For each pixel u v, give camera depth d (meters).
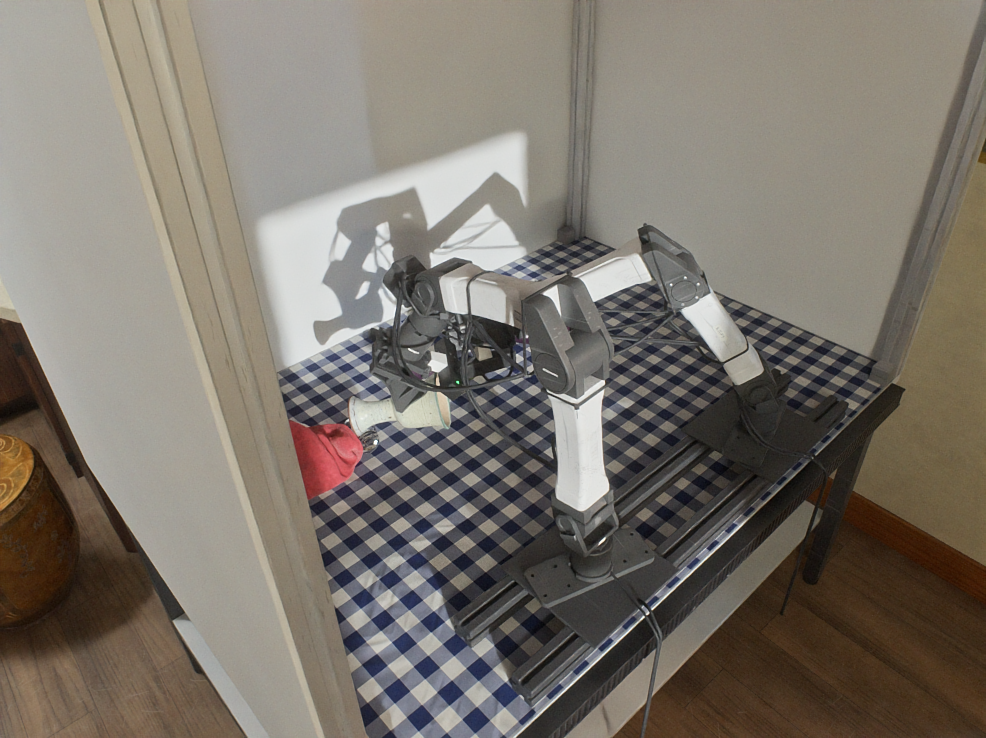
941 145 1.363
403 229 1.751
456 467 1.413
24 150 0.573
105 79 0.341
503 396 1.582
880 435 1.991
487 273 1.038
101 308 0.598
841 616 1.921
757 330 1.751
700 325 1.249
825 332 1.709
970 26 1.251
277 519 0.528
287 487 0.520
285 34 1.364
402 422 1.263
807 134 1.548
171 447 0.617
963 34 1.263
